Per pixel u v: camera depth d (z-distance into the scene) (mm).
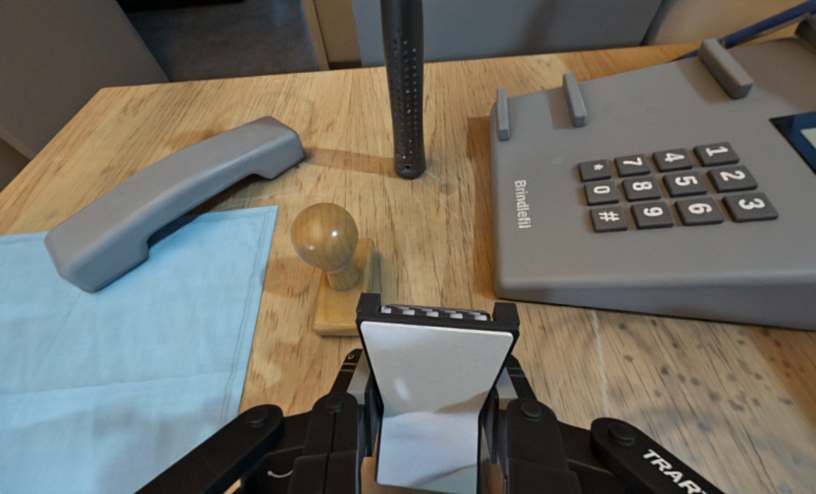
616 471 68
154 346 189
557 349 176
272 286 209
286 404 167
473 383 92
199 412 167
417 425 110
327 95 342
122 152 303
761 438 148
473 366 87
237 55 2037
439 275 207
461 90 333
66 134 327
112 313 203
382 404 106
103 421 167
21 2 1085
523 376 105
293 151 263
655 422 153
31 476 154
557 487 57
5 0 1037
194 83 374
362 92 341
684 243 160
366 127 305
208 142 243
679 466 66
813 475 139
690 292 156
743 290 149
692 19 397
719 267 149
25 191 278
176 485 64
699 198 168
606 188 189
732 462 143
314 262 146
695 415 154
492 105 286
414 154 240
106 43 1409
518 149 238
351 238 147
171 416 166
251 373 178
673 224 165
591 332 180
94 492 149
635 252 165
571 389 164
